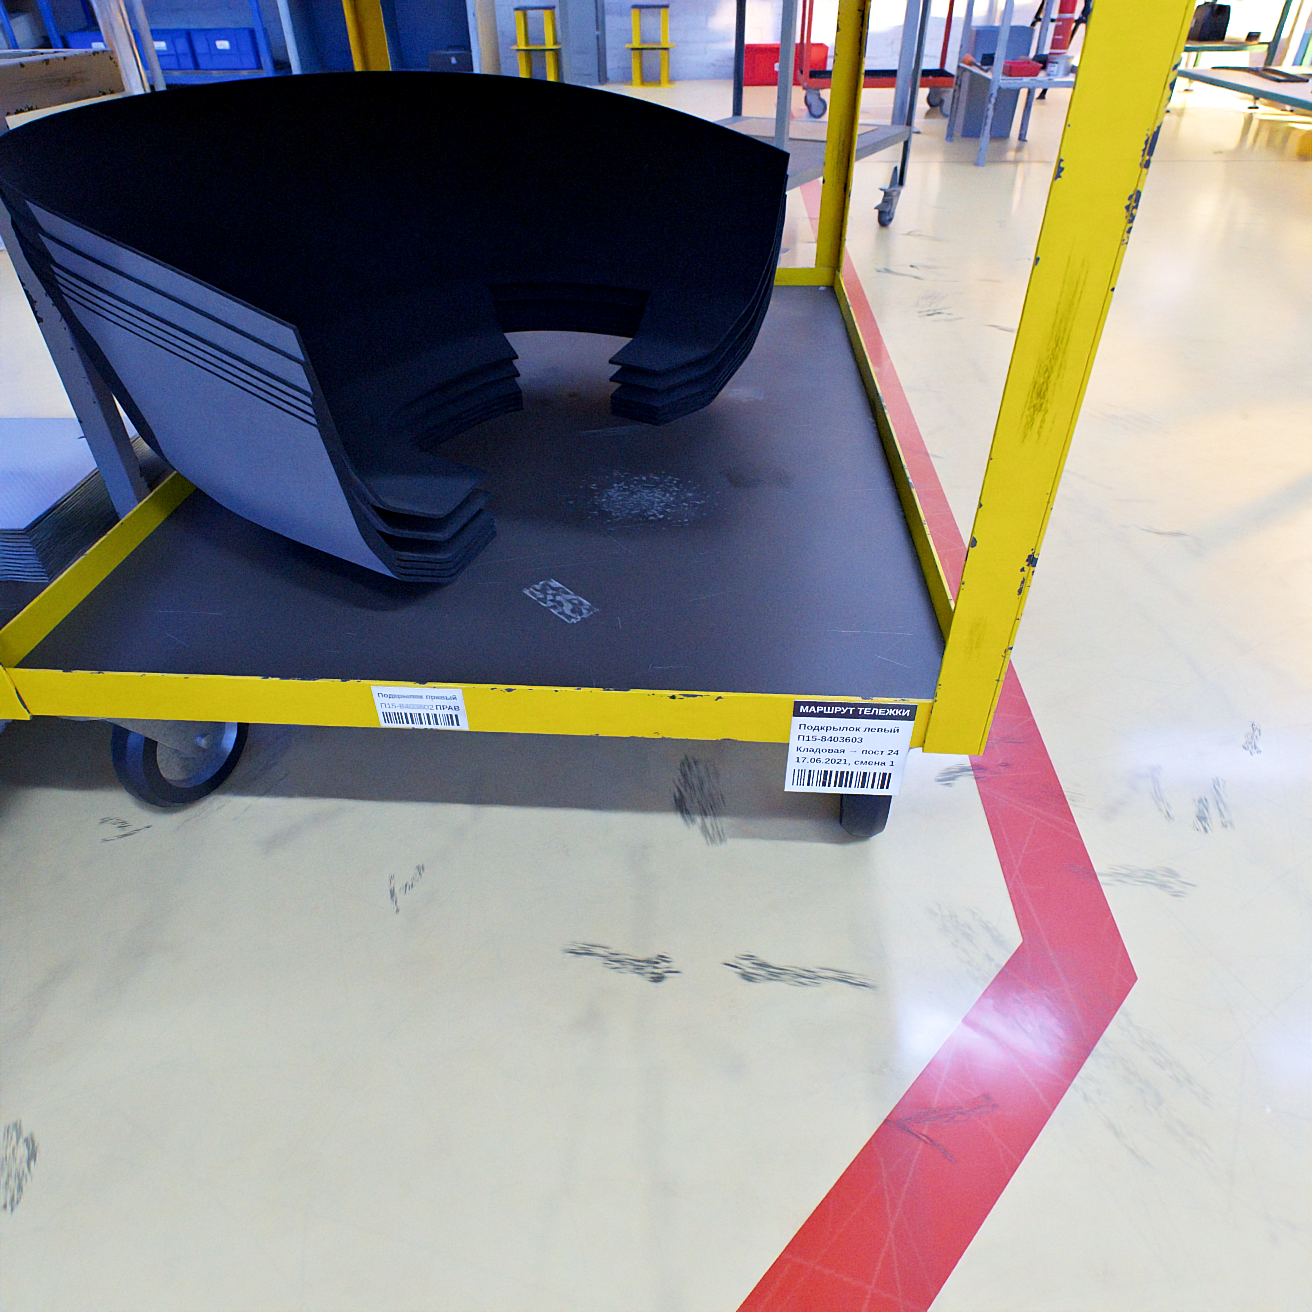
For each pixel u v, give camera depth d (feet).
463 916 2.646
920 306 7.216
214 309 2.027
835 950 2.537
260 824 2.942
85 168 2.851
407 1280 1.914
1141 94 1.398
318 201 3.609
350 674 2.448
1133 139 1.435
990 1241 1.957
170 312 2.106
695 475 3.367
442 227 4.034
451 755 3.186
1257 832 2.856
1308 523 4.393
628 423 3.756
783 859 2.797
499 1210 2.020
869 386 3.952
